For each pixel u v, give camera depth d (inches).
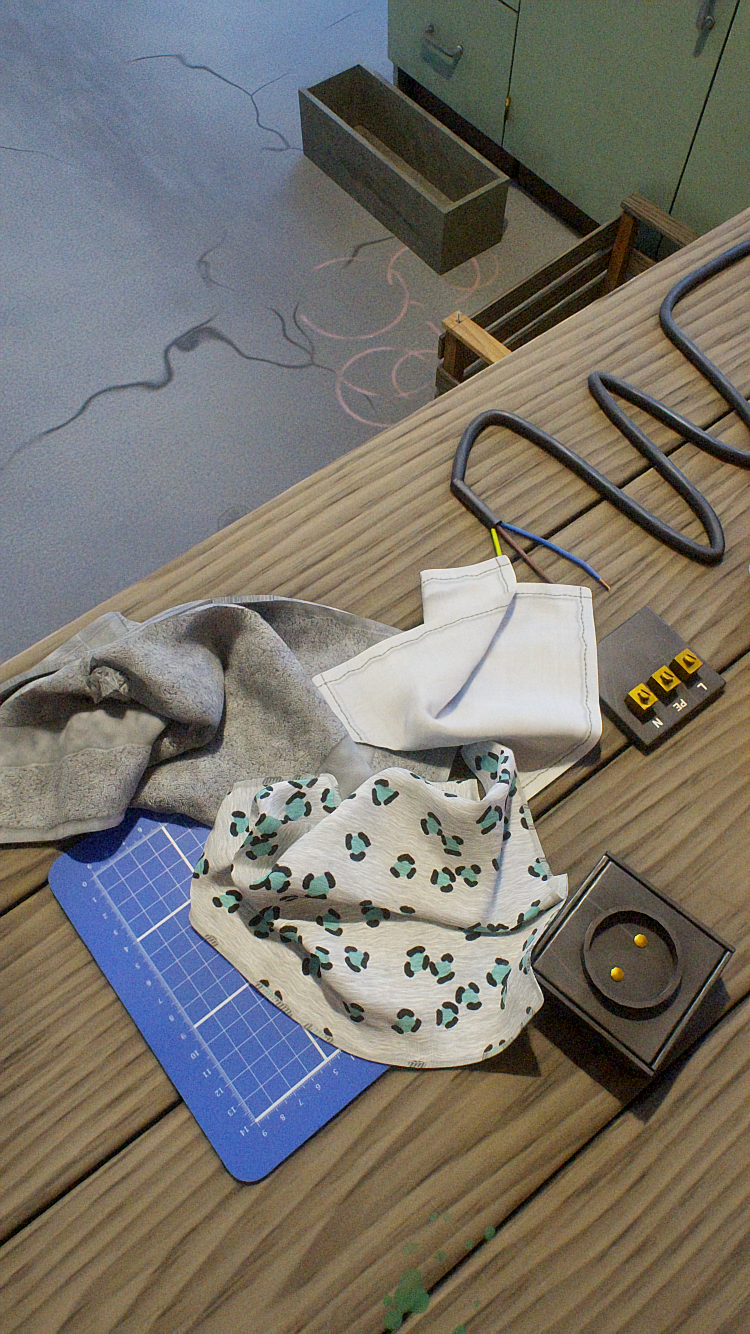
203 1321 14.69
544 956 15.90
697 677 19.24
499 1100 16.04
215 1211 15.35
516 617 20.13
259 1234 15.20
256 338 71.62
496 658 19.54
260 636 18.49
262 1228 15.24
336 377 69.77
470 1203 15.36
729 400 22.77
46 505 64.82
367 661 19.57
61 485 65.57
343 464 22.18
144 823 18.19
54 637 20.17
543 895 17.08
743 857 17.88
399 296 73.45
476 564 20.79
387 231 76.78
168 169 80.53
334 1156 15.69
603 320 24.17
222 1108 15.93
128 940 17.20
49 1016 16.74
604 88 63.35
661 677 19.09
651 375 23.32
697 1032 16.51
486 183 72.59
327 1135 15.83
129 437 67.43
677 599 20.45
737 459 21.88
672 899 16.33
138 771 17.64
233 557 21.04
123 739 17.76
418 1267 14.98
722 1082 16.15
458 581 20.51
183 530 63.76
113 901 17.52
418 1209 15.33
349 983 16.10
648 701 18.59
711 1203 15.34
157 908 17.45
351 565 20.91
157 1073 16.31
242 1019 16.57
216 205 78.41
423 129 75.22
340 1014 16.51
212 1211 15.35
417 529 21.33
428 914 16.83
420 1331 14.61
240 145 81.86
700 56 56.10
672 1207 15.32
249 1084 16.10
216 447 66.93
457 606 20.19
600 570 20.80
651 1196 15.40
